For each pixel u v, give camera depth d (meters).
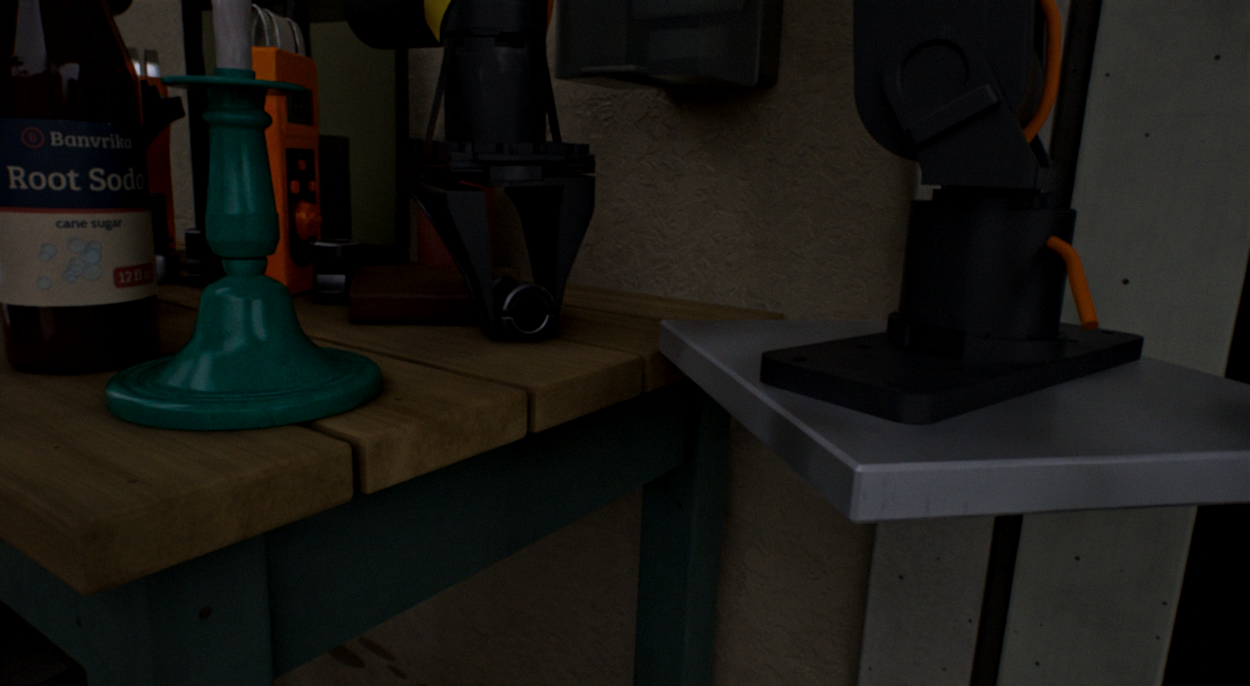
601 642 0.753
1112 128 0.442
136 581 0.247
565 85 0.680
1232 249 0.421
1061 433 0.256
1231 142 0.414
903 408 0.259
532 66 0.436
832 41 0.549
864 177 0.551
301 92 0.307
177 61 1.014
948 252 0.313
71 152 0.325
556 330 0.454
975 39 0.293
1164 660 0.468
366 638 0.968
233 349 0.303
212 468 0.246
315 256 0.526
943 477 0.225
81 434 0.271
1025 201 0.308
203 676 0.269
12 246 0.328
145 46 1.053
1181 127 0.425
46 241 0.327
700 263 0.633
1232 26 0.407
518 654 0.820
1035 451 0.237
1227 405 0.298
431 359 0.395
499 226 0.746
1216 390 0.321
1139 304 0.448
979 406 0.280
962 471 0.226
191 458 0.254
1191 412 0.287
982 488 0.228
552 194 0.448
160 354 0.383
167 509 0.225
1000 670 0.522
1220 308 0.427
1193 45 0.417
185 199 1.053
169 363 0.310
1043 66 0.331
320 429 0.294
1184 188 0.428
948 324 0.316
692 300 0.608
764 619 0.649
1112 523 0.472
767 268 0.602
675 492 0.564
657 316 0.535
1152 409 0.289
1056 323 0.317
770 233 0.596
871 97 0.316
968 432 0.253
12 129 0.317
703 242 0.629
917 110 0.300
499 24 0.420
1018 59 0.287
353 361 0.347
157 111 0.663
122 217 0.344
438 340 0.437
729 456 0.645
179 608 0.259
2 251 0.330
